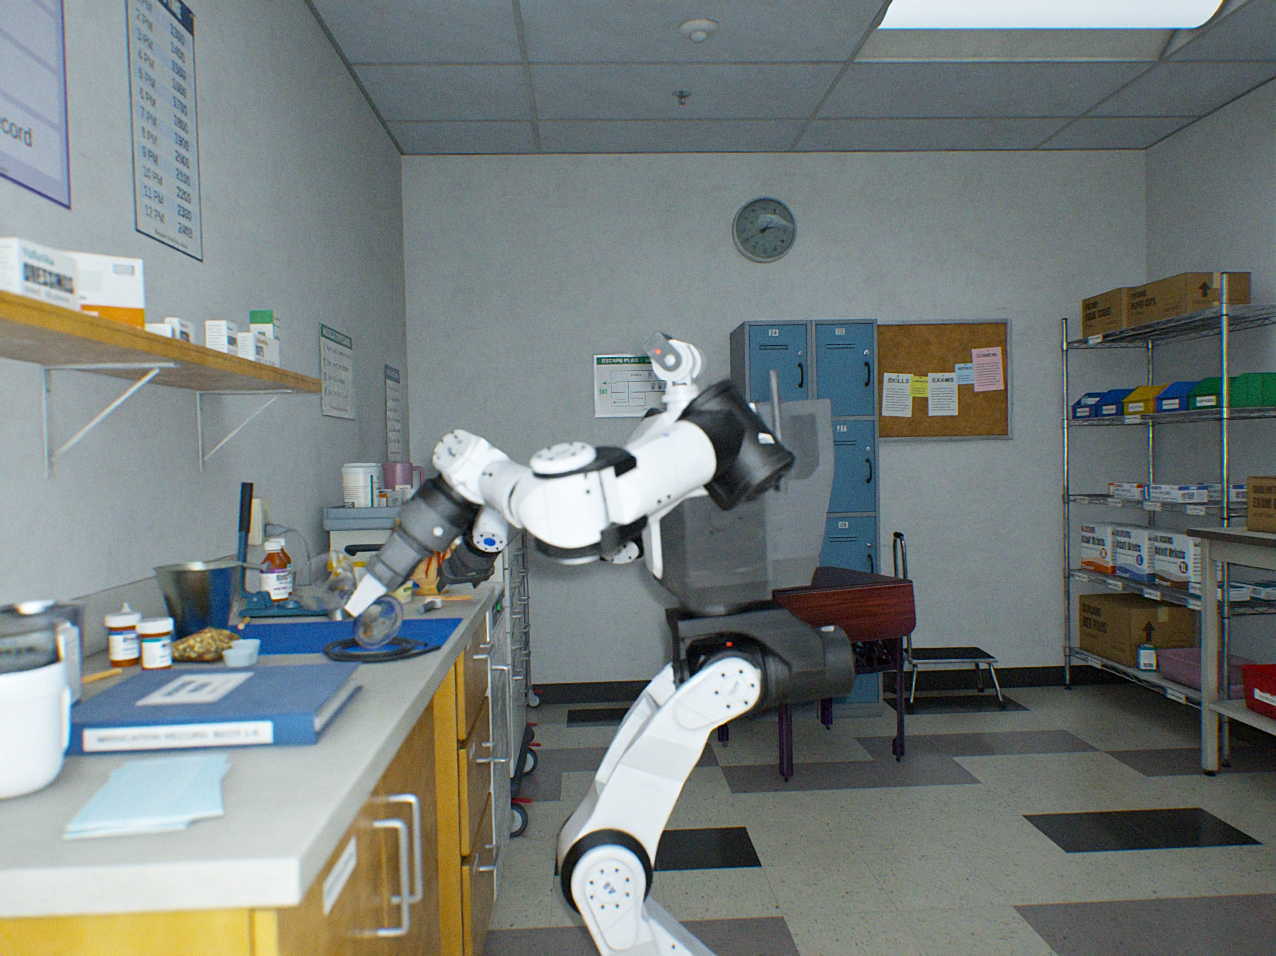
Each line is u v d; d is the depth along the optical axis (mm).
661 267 4703
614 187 4680
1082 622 4698
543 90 3854
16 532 1452
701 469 1218
